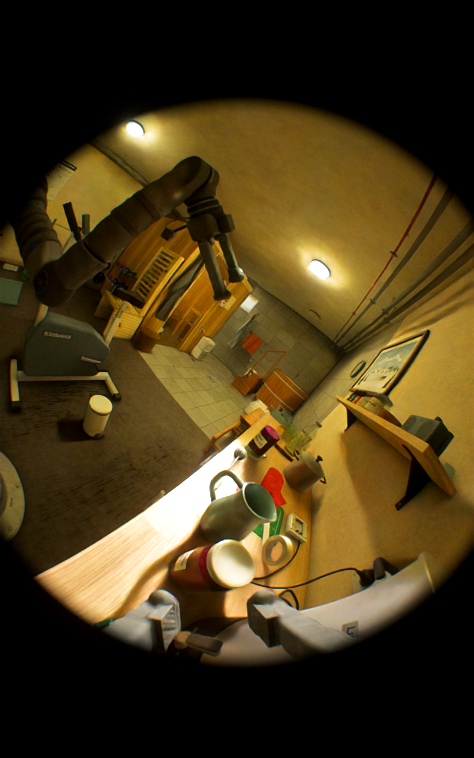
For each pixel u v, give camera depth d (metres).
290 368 4.869
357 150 0.313
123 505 0.819
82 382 1.273
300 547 0.405
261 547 0.345
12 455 0.421
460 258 0.324
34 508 0.367
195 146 0.776
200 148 0.800
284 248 2.152
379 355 1.428
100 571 0.115
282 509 0.527
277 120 0.314
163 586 0.155
